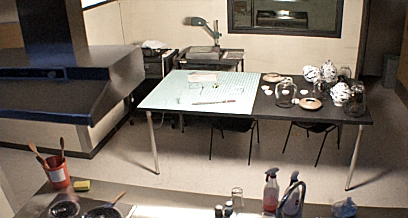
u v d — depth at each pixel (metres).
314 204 1.881
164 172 3.694
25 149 4.148
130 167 3.794
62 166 2.015
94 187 2.091
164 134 4.449
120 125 4.653
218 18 4.442
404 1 5.072
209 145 4.169
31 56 1.367
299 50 4.427
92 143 3.963
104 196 2.011
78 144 3.880
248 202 1.932
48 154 4.068
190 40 4.680
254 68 4.692
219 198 1.975
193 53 4.178
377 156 3.775
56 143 3.958
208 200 1.962
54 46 1.368
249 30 4.426
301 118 2.901
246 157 3.904
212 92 3.443
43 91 1.193
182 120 4.374
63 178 2.048
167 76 3.918
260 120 4.708
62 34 1.331
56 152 4.031
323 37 4.256
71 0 1.292
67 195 1.998
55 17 1.298
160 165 3.816
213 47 4.379
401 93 5.120
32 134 3.981
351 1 3.950
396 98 5.232
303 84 3.571
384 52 5.601
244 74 3.890
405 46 4.936
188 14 4.497
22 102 1.166
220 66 4.310
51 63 1.245
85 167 3.806
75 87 1.184
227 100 3.208
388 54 5.600
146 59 4.168
